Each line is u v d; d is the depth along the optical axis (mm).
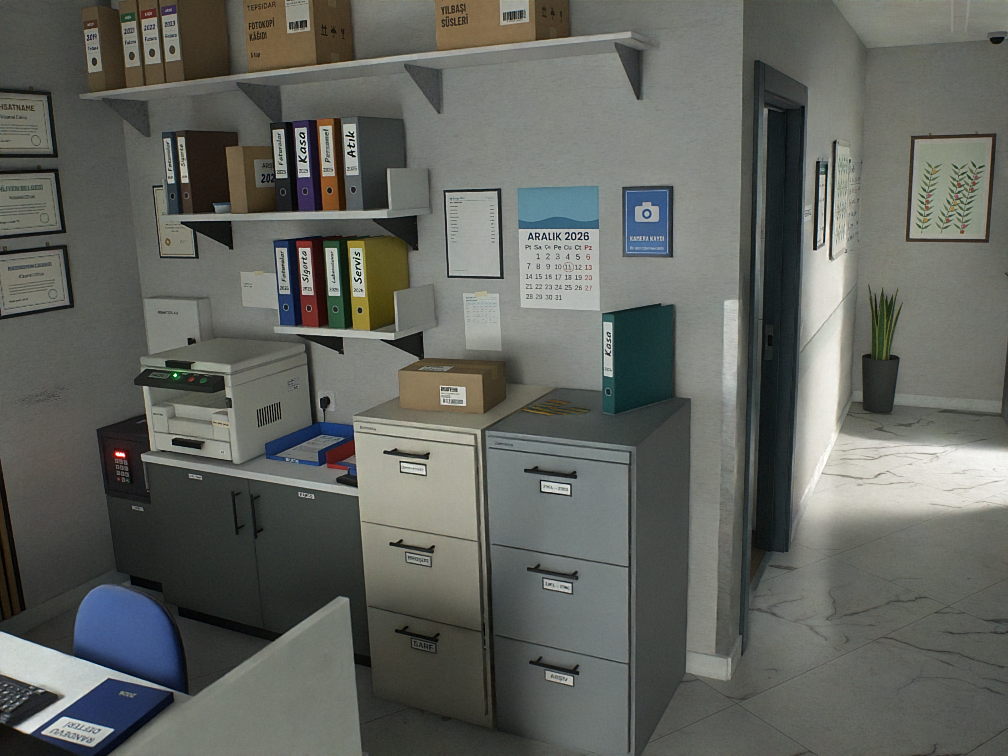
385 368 3501
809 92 3911
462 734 2853
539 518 2607
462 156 3159
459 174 3179
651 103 2819
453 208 3204
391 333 3089
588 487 2513
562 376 3161
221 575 3430
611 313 2756
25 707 1736
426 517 2793
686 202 2835
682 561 2999
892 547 4142
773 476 4068
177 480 3430
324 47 3092
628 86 2840
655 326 2826
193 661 3340
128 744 1123
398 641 2953
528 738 2819
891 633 3371
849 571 3913
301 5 3037
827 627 3439
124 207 3913
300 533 3192
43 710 1753
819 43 4107
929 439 5761
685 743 2766
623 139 2884
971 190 6110
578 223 3010
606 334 2729
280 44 3107
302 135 3092
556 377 3172
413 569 2860
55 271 3615
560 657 2675
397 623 2939
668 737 2800
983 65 5925
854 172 5807
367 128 3030
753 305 2980
